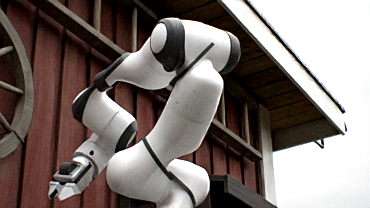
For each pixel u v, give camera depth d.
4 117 2.748
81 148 2.038
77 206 2.990
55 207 2.848
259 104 4.714
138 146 1.768
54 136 2.989
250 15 4.030
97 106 2.004
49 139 2.927
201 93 1.685
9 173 2.690
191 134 1.720
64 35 3.217
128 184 1.744
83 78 3.265
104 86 1.962
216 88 1.696
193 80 1.686
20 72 2.809
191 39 1.705
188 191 1.781
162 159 1.736
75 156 2.048
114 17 3.614
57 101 3.067
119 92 3.439
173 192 1.775
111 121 1.999
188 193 1.779
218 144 4.136
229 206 3.265
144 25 3.807
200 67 1.706
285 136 5.045
